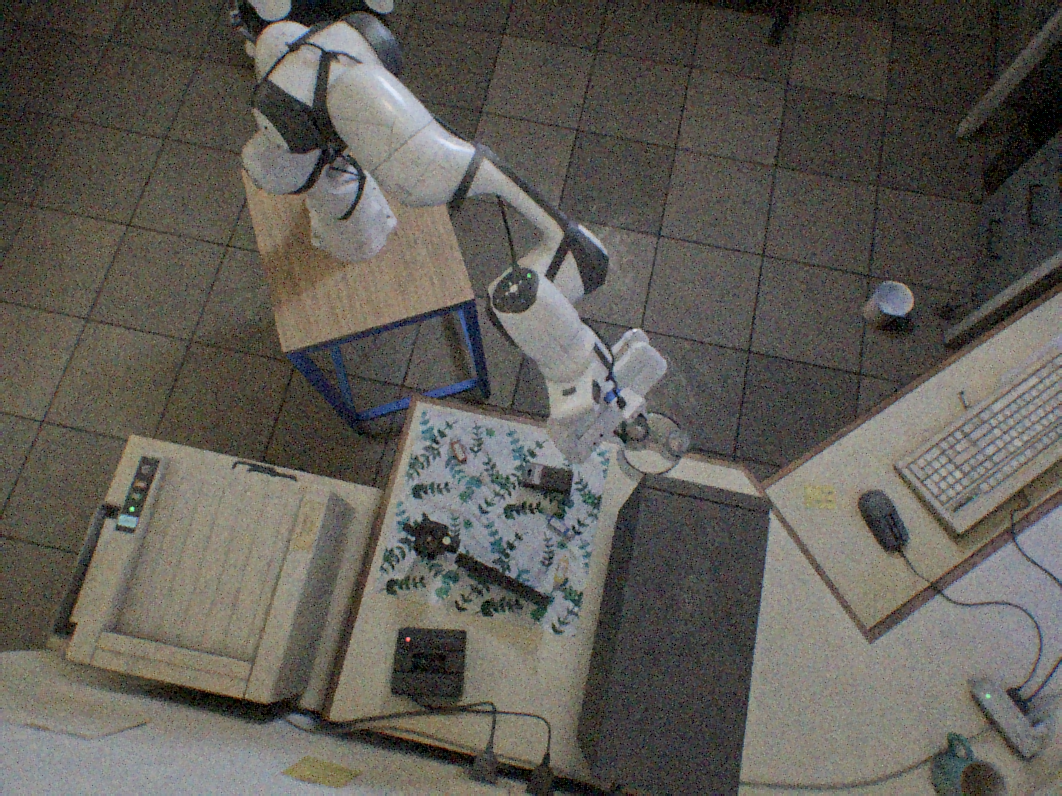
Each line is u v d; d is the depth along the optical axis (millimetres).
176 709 1262
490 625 1359
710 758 955
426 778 1178
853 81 2625
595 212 2468
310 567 1329
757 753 1295
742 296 2376
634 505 1128
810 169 2518
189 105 2595
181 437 2237
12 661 1353
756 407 2264
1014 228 2180
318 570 1379
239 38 2682
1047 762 1292
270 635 1283
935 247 2428
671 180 2505
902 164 2522
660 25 2699
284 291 1600
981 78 2627
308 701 1459
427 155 938
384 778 1116
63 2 2729
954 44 2671
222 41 2678
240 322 2350
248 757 1058
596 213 2467
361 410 2262
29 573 2118
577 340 972
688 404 2267
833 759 1292
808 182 2502
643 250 2426
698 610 1010
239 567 1349
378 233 1601
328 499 1359
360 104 914
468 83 2624
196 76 2632
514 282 947
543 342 948
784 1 2499
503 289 949
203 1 2733
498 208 2473
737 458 2219
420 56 2659
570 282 1011
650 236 2441
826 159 2530
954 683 1329
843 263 2411
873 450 1549
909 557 1483
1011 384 1572
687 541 1038
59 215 2464
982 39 2678
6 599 2097
